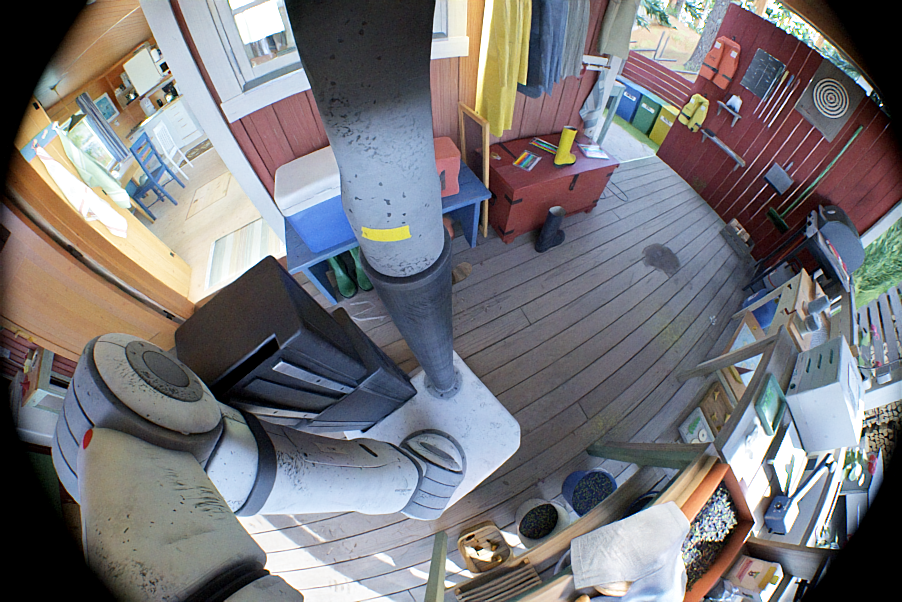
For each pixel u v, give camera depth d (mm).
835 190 668
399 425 543
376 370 305
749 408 444
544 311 1423
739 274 1598
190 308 1311
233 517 61
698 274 1578
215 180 2140
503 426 546
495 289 1487
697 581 214
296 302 186
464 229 1604
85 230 478
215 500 60
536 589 333
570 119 1504
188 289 1430
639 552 289
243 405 156
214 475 94
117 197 732
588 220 1784
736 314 1340
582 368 1260
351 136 61
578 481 839
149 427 56
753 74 936
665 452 574
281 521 811
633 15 852
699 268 1608
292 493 133
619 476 967
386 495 229
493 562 784
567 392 1201
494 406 569
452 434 536
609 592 247
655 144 2584
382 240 101
